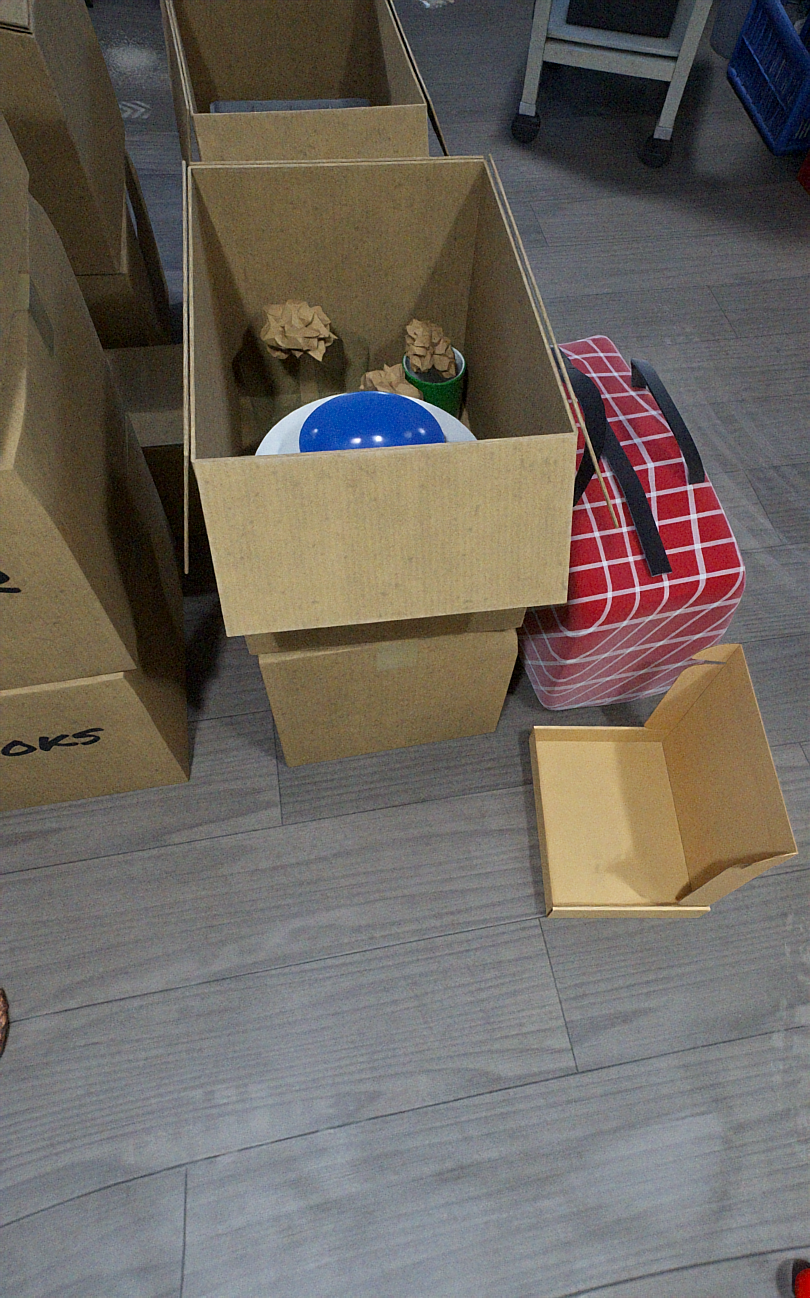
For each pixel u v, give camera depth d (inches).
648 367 39.54
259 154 41.64
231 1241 33.62
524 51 89.25
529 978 39.31
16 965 38.44
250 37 52.07
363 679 37.02
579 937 40.44
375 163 32.80
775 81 80.16
